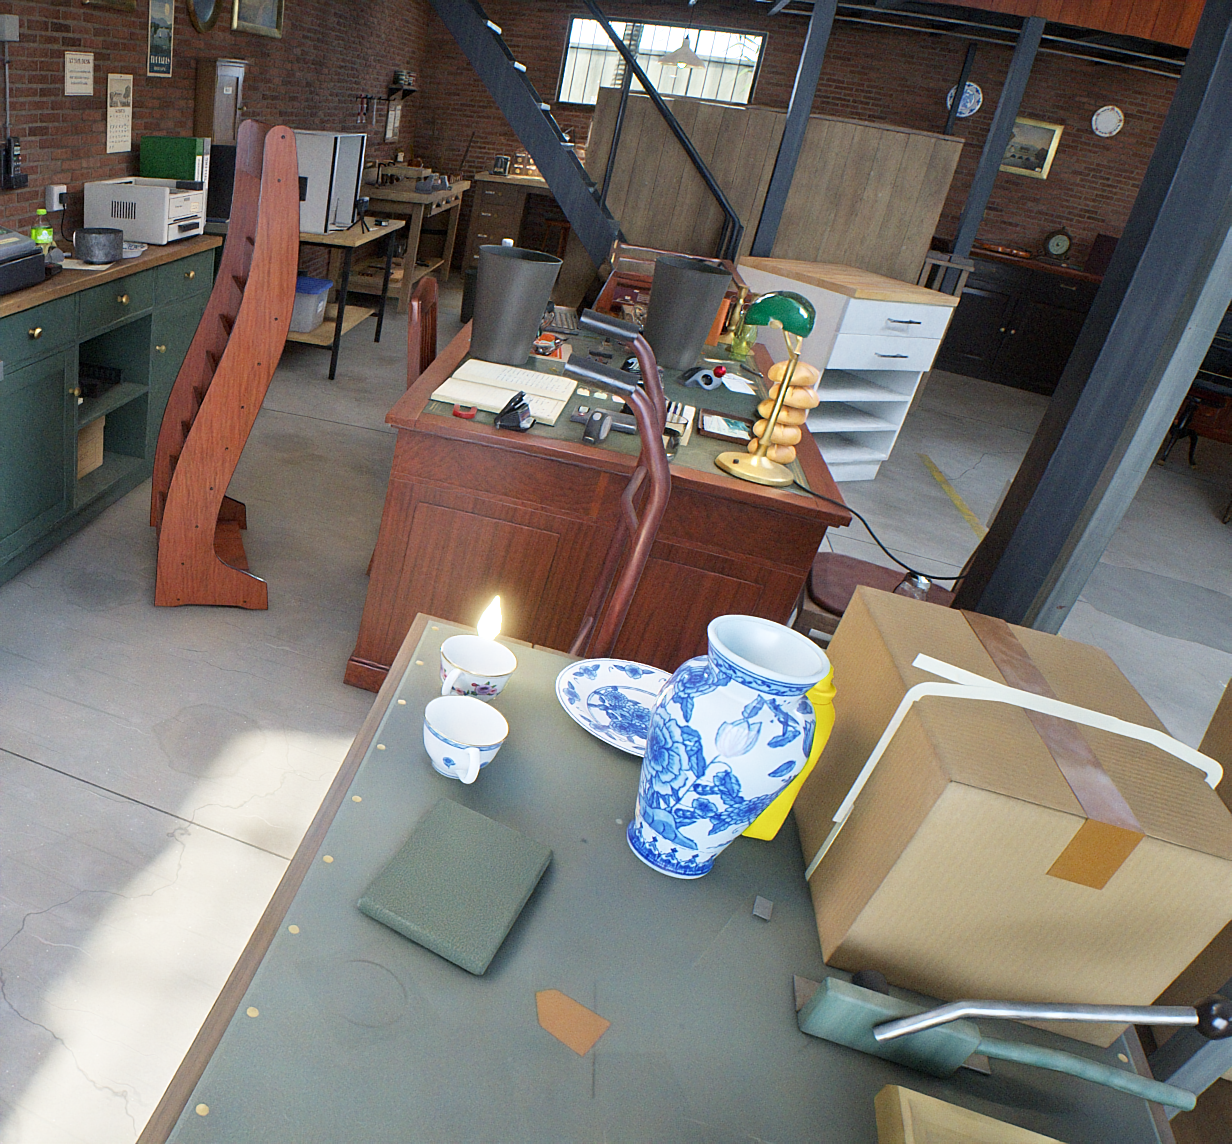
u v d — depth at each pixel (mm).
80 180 3432
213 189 3957
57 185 3252
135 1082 1498
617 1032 676
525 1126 614
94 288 2837
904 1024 597
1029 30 4030
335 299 6836
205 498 2625
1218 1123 745
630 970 726
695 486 1767
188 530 2685
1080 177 5346
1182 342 870
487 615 1093
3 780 2152
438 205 6453
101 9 3186
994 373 5898
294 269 2253
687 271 2344
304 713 2370
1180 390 892
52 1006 1628
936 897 637
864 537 3367
